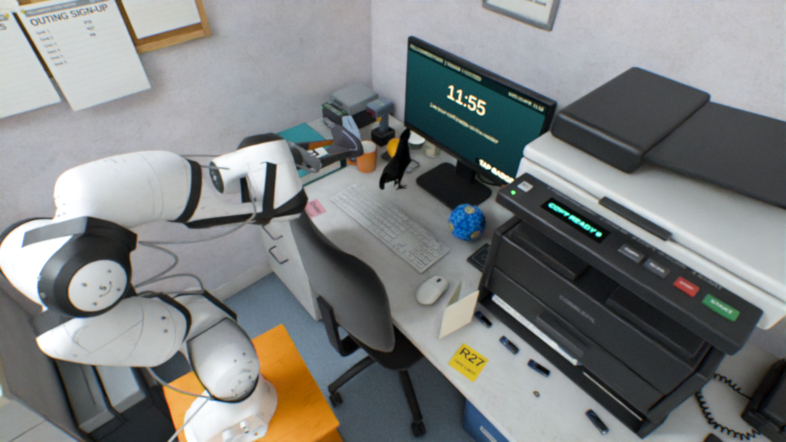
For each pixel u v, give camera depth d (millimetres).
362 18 1726
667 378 789
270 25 1485
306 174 1512
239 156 839
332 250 1029
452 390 1788
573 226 745
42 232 552
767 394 984
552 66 1244
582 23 1123
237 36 1430
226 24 1385
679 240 681
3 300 1320
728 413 991
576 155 809
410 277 1258
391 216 1418
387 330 1124
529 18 1217
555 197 798
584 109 812
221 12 1355
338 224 1409
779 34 844
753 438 953
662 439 950
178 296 855
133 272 1665
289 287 2053
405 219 1405
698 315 620
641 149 728
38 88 1130
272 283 2165
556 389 1027
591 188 760
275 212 822
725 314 618
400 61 1742
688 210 705
